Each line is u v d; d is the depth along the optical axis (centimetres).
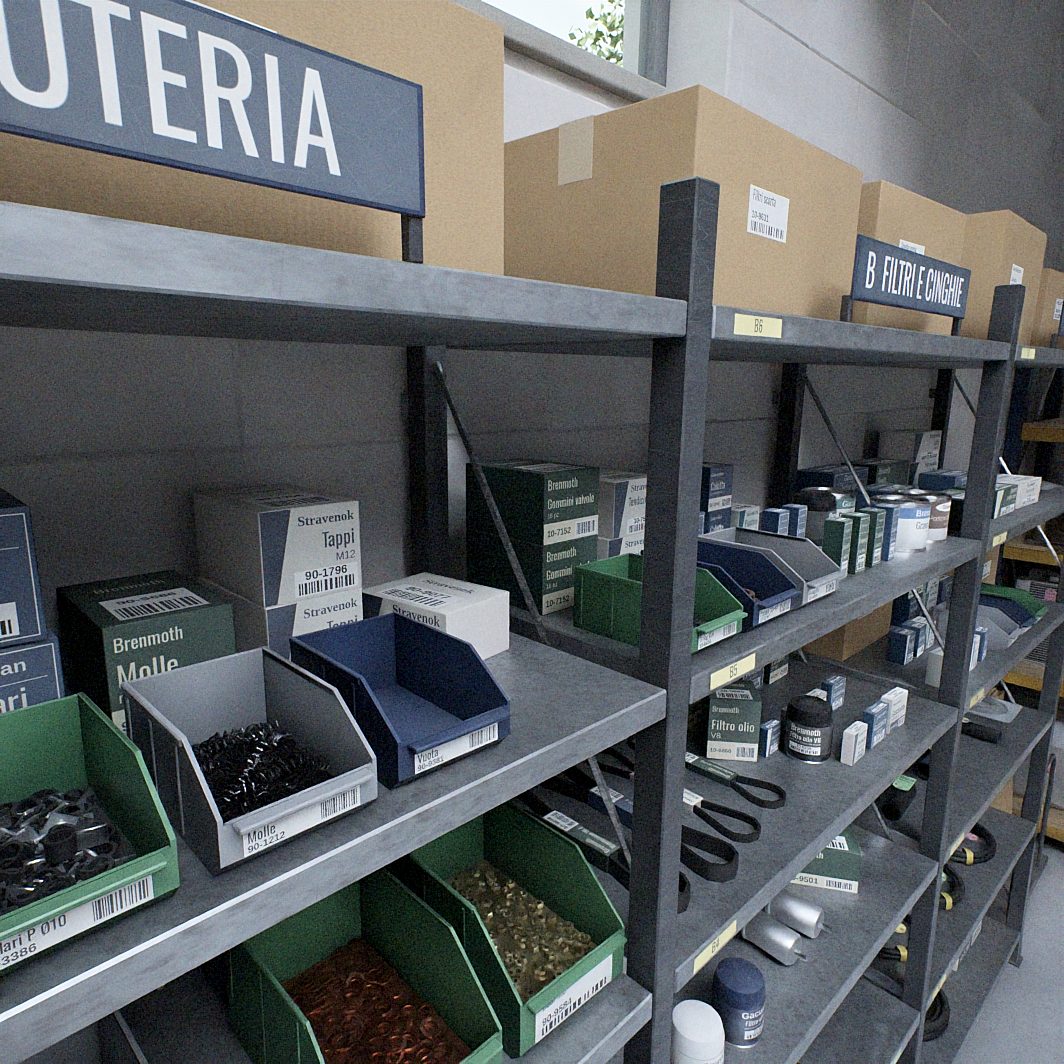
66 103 30.8
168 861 40.9
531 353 112.5
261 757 53.2
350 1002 73.3
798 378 161.0
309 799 45.4
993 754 197.9
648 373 133.5
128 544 76.9
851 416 197.6
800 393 162.6
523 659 78.0
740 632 87.0
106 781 48.9
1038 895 272.3
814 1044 152.7
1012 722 216.6
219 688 58.0
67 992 36.7
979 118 226.5
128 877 38.5
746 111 74.6
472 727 54.8
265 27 41.7
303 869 45.0
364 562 97.4
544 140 81.7
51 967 37.6
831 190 90.9
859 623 173.2
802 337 78.6
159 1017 74.8
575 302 53.8
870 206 102.3
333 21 44.4
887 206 103.0
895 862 153.0
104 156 37.2
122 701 58.9
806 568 104.3
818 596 97.4
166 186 39.3
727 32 134.9
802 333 78.5
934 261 100.1
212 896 42.5
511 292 49.4
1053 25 259.2
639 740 74.8
